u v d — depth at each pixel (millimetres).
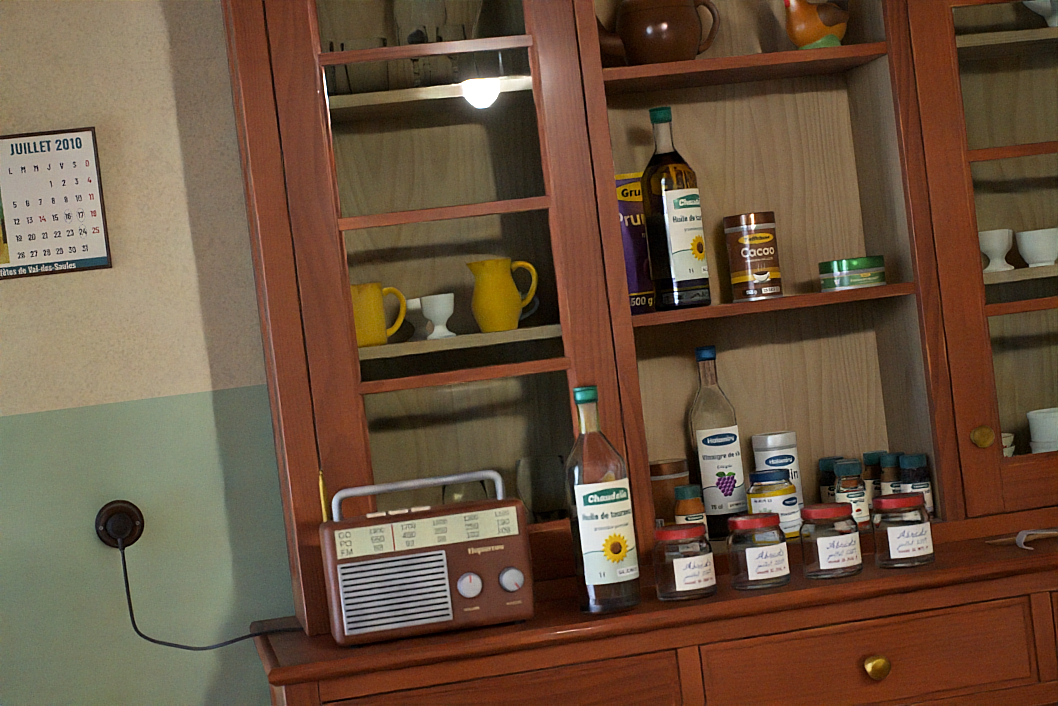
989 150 2954
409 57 2794
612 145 3079
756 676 2650
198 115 2991
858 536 2724
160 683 2976
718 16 3023
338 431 2769
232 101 2979
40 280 2947
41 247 2942
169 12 2984
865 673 2679
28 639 2941
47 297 2948
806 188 3137
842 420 3146
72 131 2936
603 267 2841
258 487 3005
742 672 2646
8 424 2937
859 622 2677
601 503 2625
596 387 2658
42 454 2946
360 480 2775
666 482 3003
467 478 2659
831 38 2967
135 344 2972
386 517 2612
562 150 2831
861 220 3154
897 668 2687
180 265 2985
